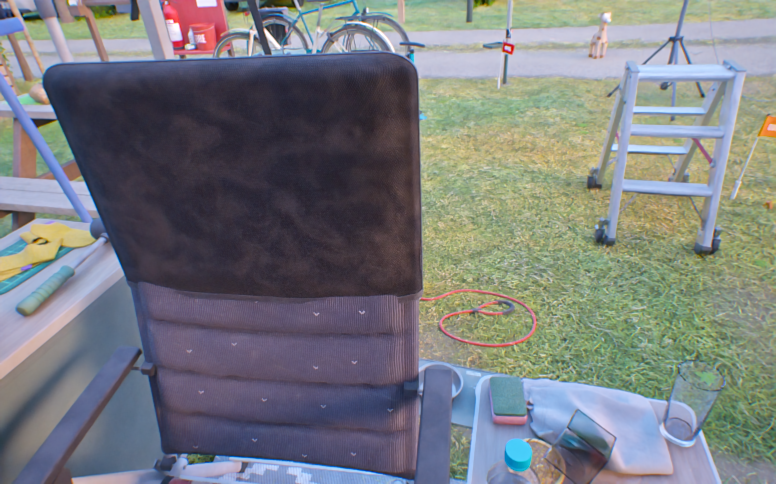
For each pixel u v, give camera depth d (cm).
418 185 69.2
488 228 252.7
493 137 364.0
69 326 99.2
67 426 79.8
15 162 242.0
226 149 67.6
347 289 77.9
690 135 209.0
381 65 59.2
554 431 89.0
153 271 81.6
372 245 71.9
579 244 234.0
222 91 62.6
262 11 495.3
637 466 83.6
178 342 88.1
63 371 98.7
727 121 203.8
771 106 380.0
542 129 369.2
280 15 497.1
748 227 237.3
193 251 77.7
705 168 295.9
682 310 189.0
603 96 433.2
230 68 61.9
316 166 66.3
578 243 234.9
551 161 319.1
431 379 82.0
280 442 92.0
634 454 85.7
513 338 183.4
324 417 88.2
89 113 67.4
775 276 204.6
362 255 73.0
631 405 93.8
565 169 306.7
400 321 80.0
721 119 209.8
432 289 211.5
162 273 81.8
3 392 87.5
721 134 205.7
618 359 170.4
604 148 262.7
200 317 85.7
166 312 86.1
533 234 244.9
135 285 86.5
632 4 886.0
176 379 91.1
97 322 106.0
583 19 790.2
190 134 66.9
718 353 170.6
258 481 140.3
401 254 73.6
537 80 492.2
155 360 90.6
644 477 83.7
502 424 94.4
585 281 208.9
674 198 265.1
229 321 85.5
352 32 412.5
